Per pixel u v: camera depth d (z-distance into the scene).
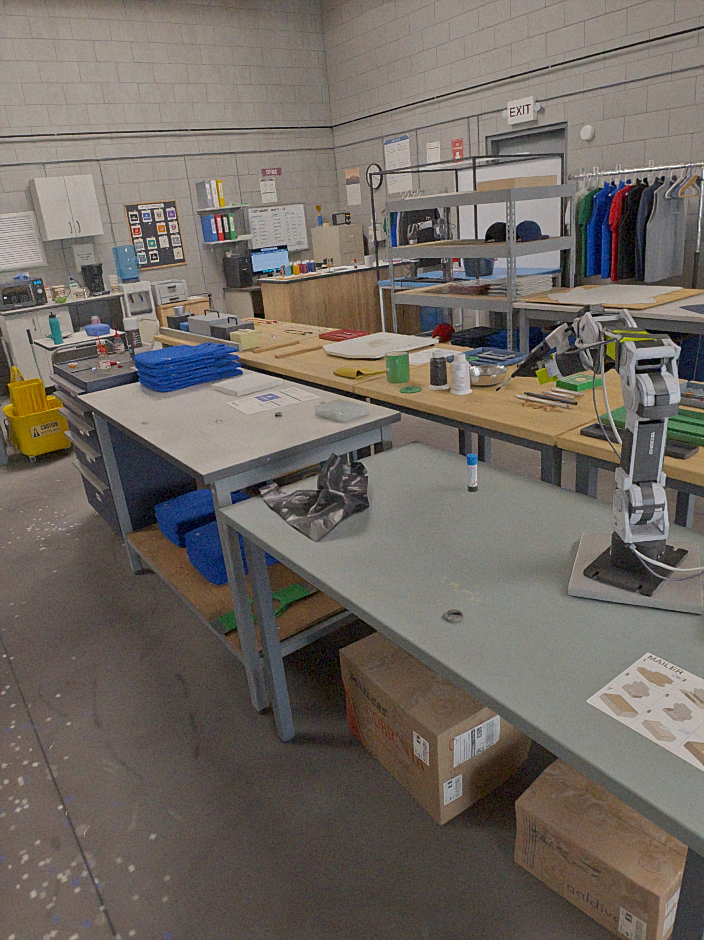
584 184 5.499
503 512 1.506
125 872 1.580
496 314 7.219
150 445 2.012
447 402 1.955
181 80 7.213
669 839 1.315
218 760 1.901
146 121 7.111
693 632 1.038
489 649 1.053
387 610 1.184
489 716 1.601
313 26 7.951
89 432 2.971
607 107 5.439
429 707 1.612
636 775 0.794
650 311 3.155
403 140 7.489
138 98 7.001
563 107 5.765
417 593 1.226
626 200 5.019
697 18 4.670
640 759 0.816
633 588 1.123
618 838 1.332
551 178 3.888
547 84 5.822
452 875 1.498
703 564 1.219
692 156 5.007
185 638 2.492
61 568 3.120
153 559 2.650
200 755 1.925
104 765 1.919
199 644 2.447
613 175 5.584
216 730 2.017
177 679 2.266
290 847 1.609
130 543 2.880
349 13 7.575
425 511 1.551
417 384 2.184
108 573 3.031
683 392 1.822
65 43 6.457
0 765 1.950
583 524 1.414
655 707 0.896
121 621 2.642
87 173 6.898
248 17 7.461
